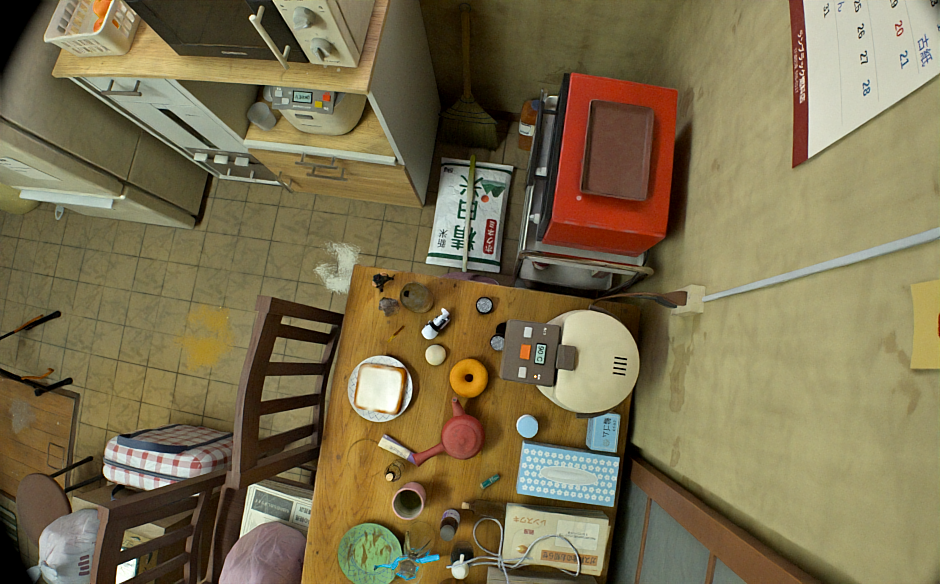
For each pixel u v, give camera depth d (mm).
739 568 596
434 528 1113
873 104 452
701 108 985
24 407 1832
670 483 915
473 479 1127
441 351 1140
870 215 451
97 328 1876
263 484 1312
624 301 1411
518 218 1924
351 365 1161
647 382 1097
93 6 1004
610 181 956
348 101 1314
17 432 1817
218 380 1849
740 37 815
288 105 1280
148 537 1316
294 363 1132
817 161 555
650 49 1397
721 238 814
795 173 604
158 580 1301
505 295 1181
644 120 972
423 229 1920
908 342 381
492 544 1108
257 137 1447
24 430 1819
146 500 1017
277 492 1277
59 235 1928
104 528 902
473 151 1960
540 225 1056
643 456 1170
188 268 1905
